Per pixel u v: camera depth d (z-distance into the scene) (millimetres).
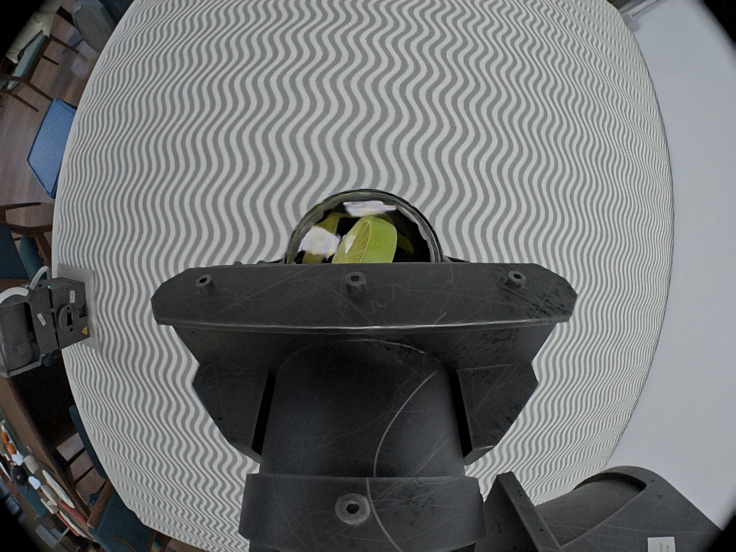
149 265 251
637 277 326
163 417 275
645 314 341
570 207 293
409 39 246
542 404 329
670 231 330
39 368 549
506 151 276
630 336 340
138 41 192
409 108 259
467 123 267
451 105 263
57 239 223
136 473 283
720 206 190
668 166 313
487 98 265
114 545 222
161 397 272
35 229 467
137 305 254
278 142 251
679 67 175
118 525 297
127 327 255
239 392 70
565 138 281
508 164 278
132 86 209
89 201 225
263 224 261
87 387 255
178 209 248
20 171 638
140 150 229
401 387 58
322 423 50
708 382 195
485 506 53
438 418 56
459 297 56
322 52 240
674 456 213
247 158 250
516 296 56
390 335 65
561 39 258
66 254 227
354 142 259
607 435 376
